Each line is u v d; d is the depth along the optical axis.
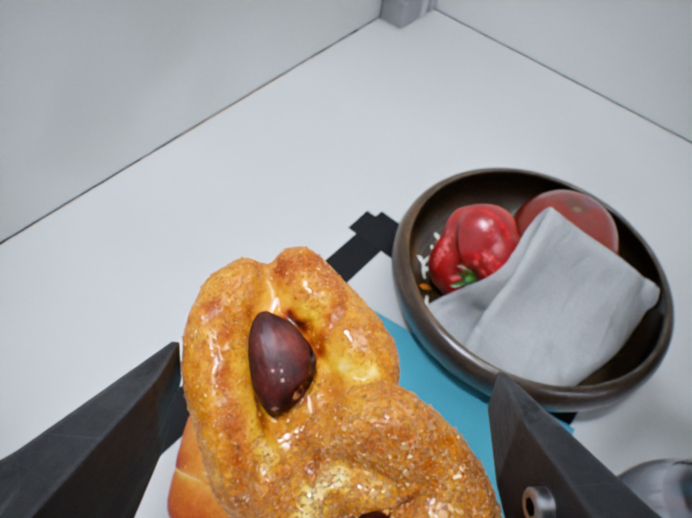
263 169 0.564
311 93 0.643
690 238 0.567
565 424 0.429
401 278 0.435
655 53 0.630
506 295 0.415
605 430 0.434
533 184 0.528
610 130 0.659
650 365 0.406
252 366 0.107
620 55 0.656
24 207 0.479
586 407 0.394
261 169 0.564
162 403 0.105
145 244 0.495
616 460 0.420
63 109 0.453
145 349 0.436
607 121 0.668
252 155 0.574
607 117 0.673
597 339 0.429
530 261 0.410
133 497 0.098
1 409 0.397
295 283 0.115
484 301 0.432
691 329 0.499
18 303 0.448
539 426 0.098
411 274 0.433
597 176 0.608
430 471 0.099
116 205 0.518
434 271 0.452
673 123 0.662
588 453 0.092
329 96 0.643
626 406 0.448
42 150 0.460
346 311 0.114
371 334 0.113
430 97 0.661
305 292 0.114
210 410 0.105
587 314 0.429
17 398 0.403
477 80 0.691
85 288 0.463
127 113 0.509
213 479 0.106
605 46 0.662
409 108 0.645
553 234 0.413
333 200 0.548
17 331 0.434
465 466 0.102
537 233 0.411
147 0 0.456
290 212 0.534
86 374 0.419
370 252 0.514
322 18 0.657
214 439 0.104
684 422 0.444
